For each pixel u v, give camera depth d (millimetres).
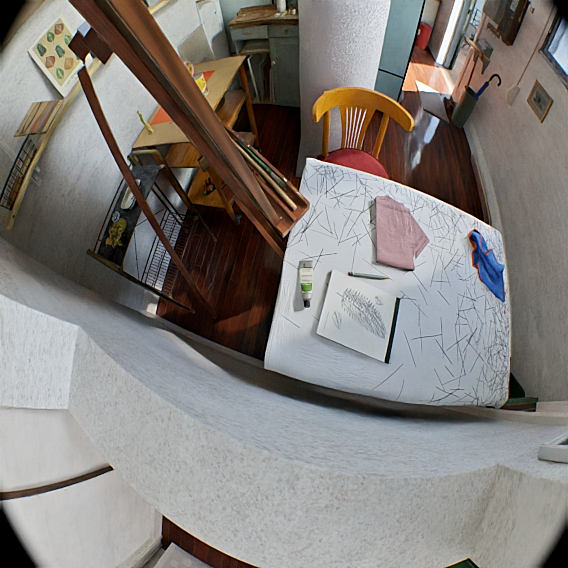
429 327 495
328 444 265
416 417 557
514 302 984
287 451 215
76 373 228
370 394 480
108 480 330
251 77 1690
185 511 176
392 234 566
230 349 1234
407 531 151
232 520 174
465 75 1530
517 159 923
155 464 194
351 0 559
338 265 561
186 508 177
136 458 194
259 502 181
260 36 1205
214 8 1111
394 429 395
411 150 1628
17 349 111
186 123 302
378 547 150
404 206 593
